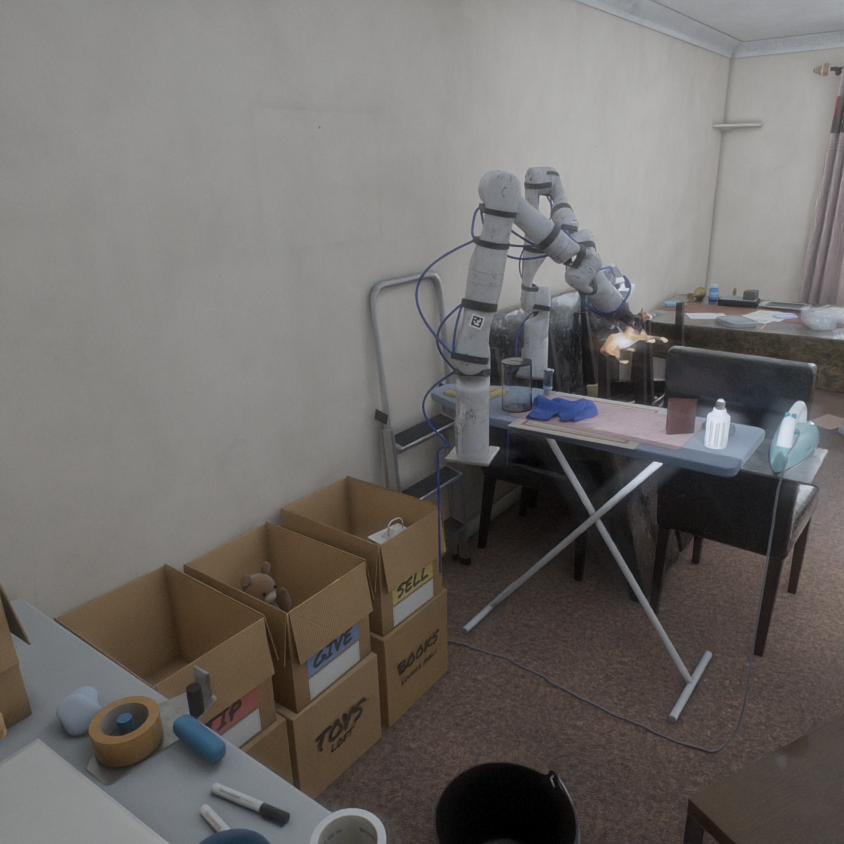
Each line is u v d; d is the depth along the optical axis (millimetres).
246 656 1637
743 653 2498
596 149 3673
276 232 2080
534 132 3145
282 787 1103
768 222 5324
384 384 2533
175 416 1919
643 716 2225
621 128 3871
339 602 1882
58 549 1722
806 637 2573
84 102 1575
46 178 1541
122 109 1646
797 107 5004
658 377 5197
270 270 2089
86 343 1682
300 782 1895
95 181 1627
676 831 1841
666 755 2077
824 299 5104
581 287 1838
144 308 1786
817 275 5071
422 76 2471
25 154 1498
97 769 1141
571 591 2884
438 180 2654
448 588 2925
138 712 1218
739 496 2368
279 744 1789
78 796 1071
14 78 1455
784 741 2116
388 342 2595
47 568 1708
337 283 2324
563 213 2331
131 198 1704
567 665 2459
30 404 1604
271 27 1933
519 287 3296
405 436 2682
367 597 1971
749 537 2400
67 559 1745
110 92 1617
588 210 3732
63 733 1220
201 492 2037
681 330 3245
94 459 1753
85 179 1608
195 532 2047
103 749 1130
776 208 5266
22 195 1508
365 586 1962
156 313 1815
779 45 4939
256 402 2140
